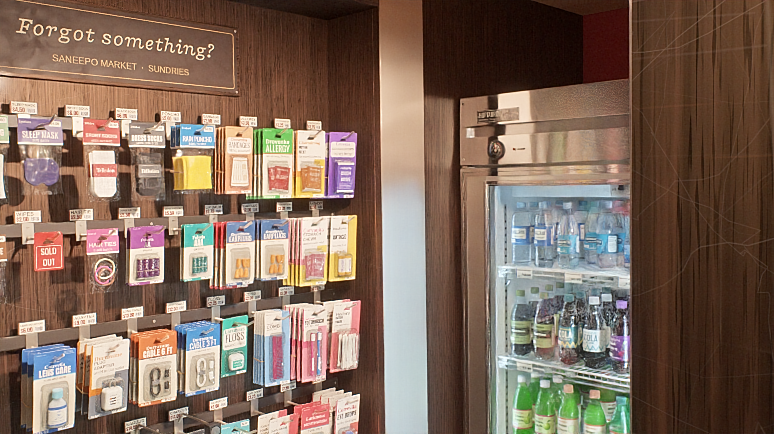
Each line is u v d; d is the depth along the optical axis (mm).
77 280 1834
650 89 215
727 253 201
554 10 2974
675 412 213
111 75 1874
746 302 198
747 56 196
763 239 195
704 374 207
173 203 2018
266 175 2046
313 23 2358
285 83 2283
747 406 199
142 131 1807
